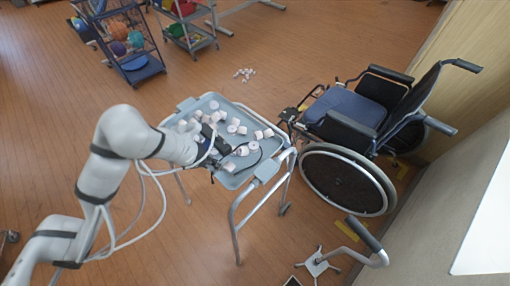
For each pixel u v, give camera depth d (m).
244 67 2.568
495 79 1.021
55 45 3.255
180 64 2.701
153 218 1.507
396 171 1.605
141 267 1.323
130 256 1.365
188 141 0.482
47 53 3.115
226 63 2.646
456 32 1.027
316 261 1.153
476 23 0.961
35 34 3.550
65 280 1.306
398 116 1.141
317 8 3.447
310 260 1.223
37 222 1.546
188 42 2.515
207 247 1.368
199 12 2.455
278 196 1.546
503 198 0.659
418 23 2.938
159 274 1.293
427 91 0.915
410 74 1.286
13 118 2.272
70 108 2.311
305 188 1.570
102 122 0.352
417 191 1.313
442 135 1.352
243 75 2.471
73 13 4.019
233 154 0.777
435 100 1.265
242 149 0.753
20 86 2.635
